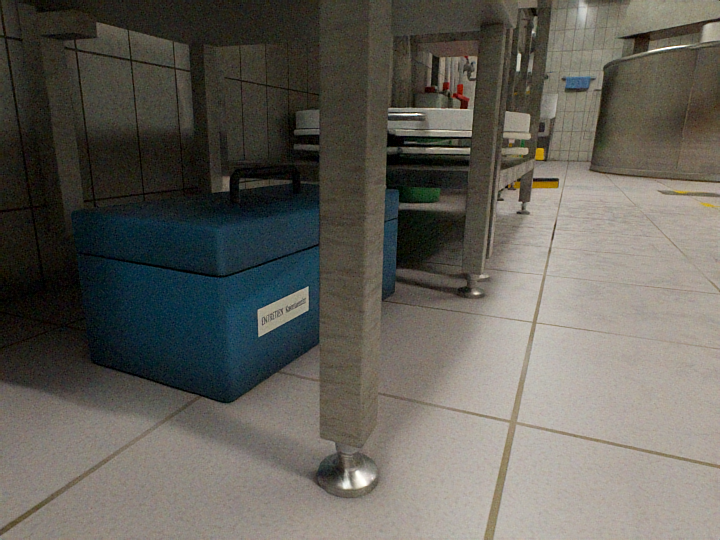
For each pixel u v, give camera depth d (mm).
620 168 4156
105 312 555
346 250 331
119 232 514
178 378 526
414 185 1002
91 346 582
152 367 541
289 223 552
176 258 486
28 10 732
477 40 2197
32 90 768
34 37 740
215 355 494
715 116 3467
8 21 750
